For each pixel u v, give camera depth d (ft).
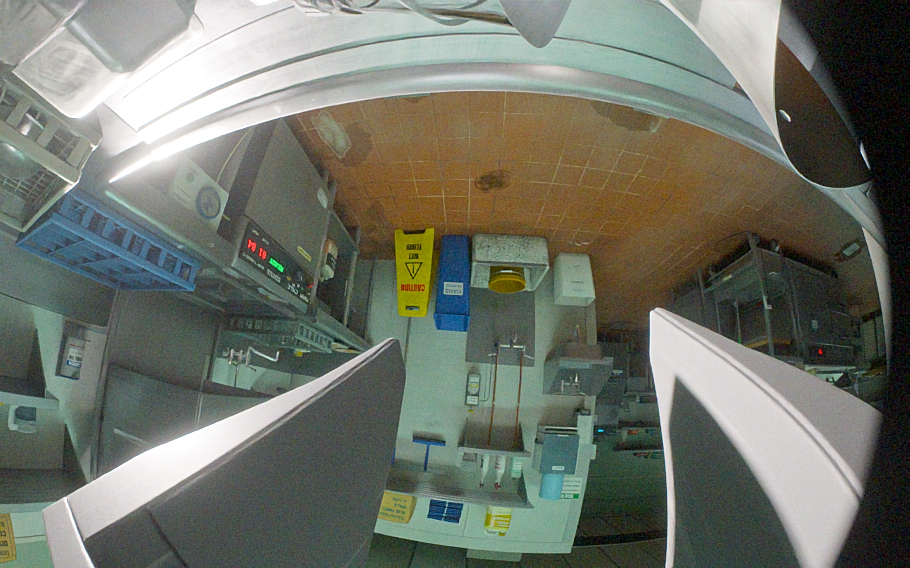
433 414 7.529
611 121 2.834
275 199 3.756
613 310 9.381
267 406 0.180
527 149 3.950
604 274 7.070
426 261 6.949
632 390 11.205
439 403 7.554
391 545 9.780
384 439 0.236
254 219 3.402
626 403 12.646
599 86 0.618
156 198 2.011
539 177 4.466
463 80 0.783
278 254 3.891
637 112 2.474
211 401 2.834
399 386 0.266
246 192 3.311
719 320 4.377
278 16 0.652
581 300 6.717
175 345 4.645
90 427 3.284
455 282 6.648
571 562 7.478
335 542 0.176
